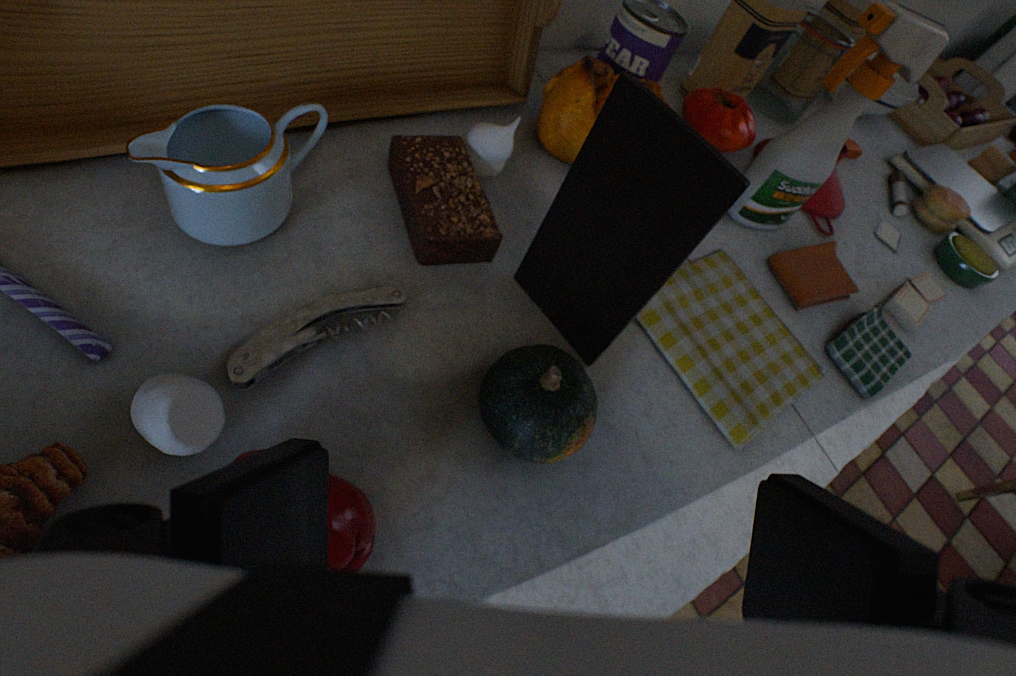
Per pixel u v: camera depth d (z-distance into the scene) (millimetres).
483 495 299
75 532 53
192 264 321
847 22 652
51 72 313
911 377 479
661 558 308
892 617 56
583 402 293
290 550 85
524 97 495
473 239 363
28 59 304
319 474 97
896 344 472
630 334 397
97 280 296
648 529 317
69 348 270
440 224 360
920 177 715
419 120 460
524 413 282
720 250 480
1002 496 1557
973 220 676
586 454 332
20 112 318
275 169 306
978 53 1137
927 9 952
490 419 295
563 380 299
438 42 448
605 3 582
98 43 316
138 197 335
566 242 335
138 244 316
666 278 287
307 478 92
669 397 376
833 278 496
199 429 241
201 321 304
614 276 316
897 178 695
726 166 234
